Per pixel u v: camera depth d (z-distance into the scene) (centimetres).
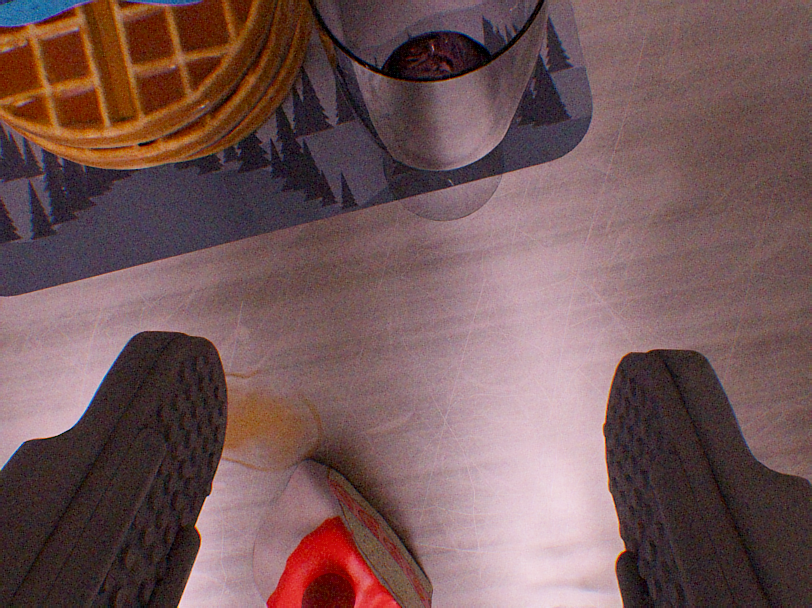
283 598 29.5
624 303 33.6
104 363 36.3
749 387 33.3
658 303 33.4
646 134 32.9
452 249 34.2
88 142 28.0
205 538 36.4
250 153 34.6
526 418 34.4
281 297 35.1
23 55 27.8
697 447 7.5
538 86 33.0
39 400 36.8
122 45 27.2
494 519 34.9
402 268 34.5
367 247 34.6
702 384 8.3
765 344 33.1
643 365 8.8
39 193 35.7
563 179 33.4
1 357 36.8
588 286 33.7
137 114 27.3
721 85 32.5
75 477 7.2
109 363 36.3
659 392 8.3
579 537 34.6
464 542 35.2
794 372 33.1
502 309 34.1
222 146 33.5
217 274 35.4
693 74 32.5
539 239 33.7
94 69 27.3
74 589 6.3
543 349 34.1
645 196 33.1
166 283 35.7
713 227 32.9
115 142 28.1
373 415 35.1
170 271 35.6
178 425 9.1
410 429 35.0
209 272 35.4
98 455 7.5
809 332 32.9
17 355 36.7
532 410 34.4
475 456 34.8
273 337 35.3
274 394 35.5
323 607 26.6
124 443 7.7
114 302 36.0
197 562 36.6
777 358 33.1
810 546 6.4
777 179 32.5
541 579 34.9
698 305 33.3
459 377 34.6
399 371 34.8
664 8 32.4
